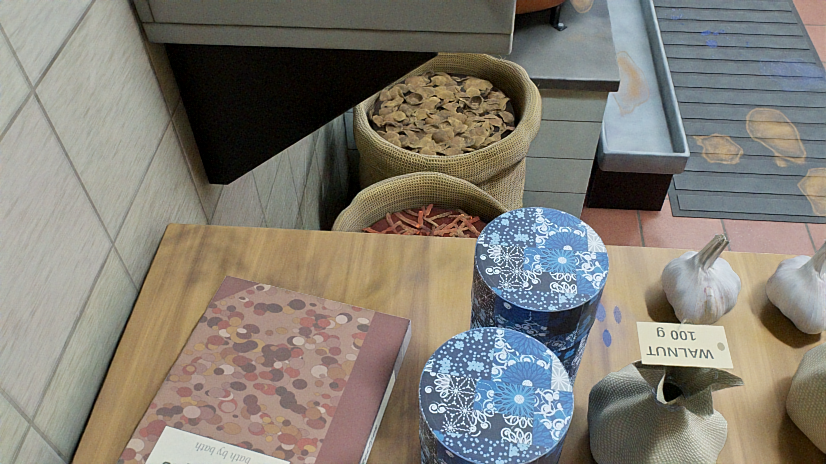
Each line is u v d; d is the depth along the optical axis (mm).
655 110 1761
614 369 528
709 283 524
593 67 1449
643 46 1934
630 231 1742
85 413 531
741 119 1994
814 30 2276
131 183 587
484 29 562
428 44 577
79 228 510
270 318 535
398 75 634
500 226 432
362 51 618
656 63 1868
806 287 523
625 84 1829
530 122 1185
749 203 1788
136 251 602
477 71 1322
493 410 353
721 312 526
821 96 2054
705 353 410
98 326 544
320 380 501
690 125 1981
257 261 599
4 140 422
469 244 607
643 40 1952
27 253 450
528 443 342
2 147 421
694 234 1733
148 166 617
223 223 818
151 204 627
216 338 524
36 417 469
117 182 563
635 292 572
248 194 907
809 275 522
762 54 2188
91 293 532
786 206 1780
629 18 2021
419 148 1193
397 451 489
